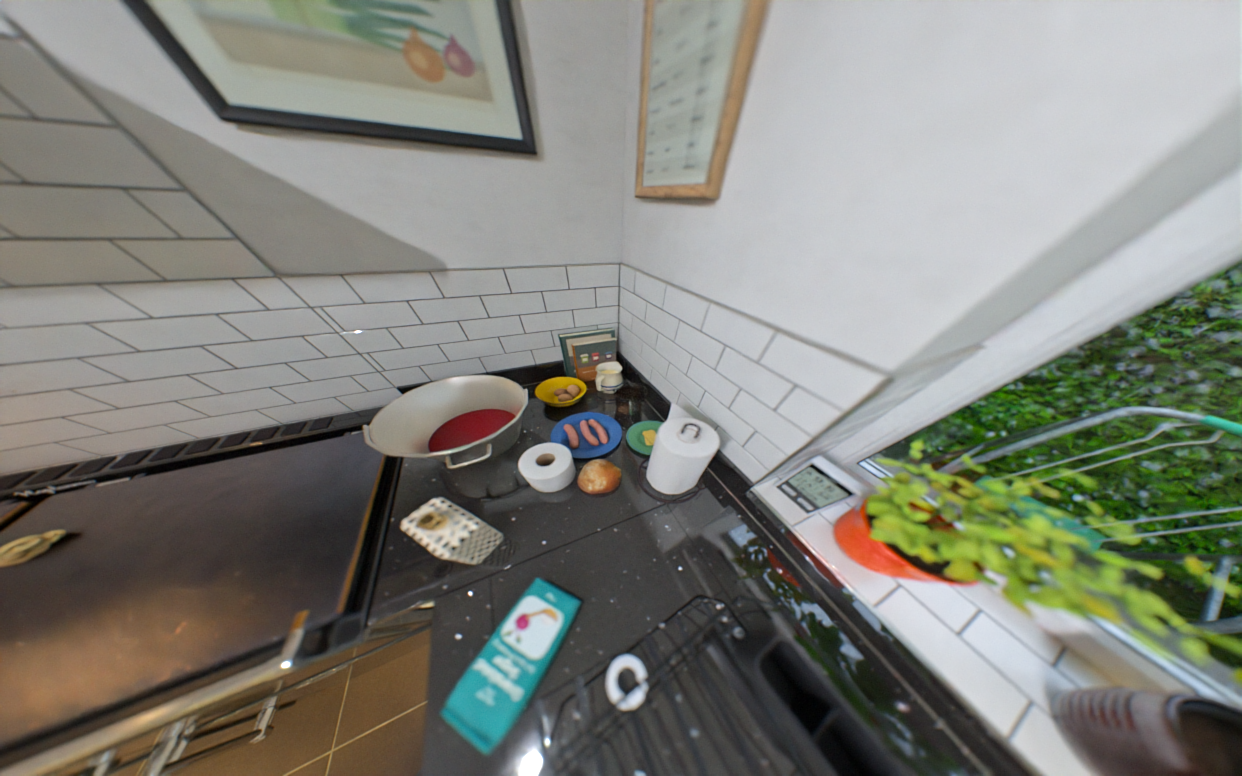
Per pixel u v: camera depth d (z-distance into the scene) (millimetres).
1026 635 384
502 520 538
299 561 441
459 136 442
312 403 699
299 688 564
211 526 481
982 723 317
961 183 199
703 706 348
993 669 353
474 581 452
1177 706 262
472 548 427
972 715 321
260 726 588
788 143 289
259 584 414
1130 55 139
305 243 479
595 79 463
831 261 291
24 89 298
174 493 530
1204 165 176
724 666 379
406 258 551
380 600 425
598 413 804
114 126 333
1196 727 258
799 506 529
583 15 408
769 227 339
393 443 554
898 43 203
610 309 837
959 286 217
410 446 596
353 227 487
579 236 647
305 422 690
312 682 556
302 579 421
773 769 311
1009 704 328
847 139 246
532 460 565
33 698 315
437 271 583
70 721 309
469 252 585
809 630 415
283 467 589
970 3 172
